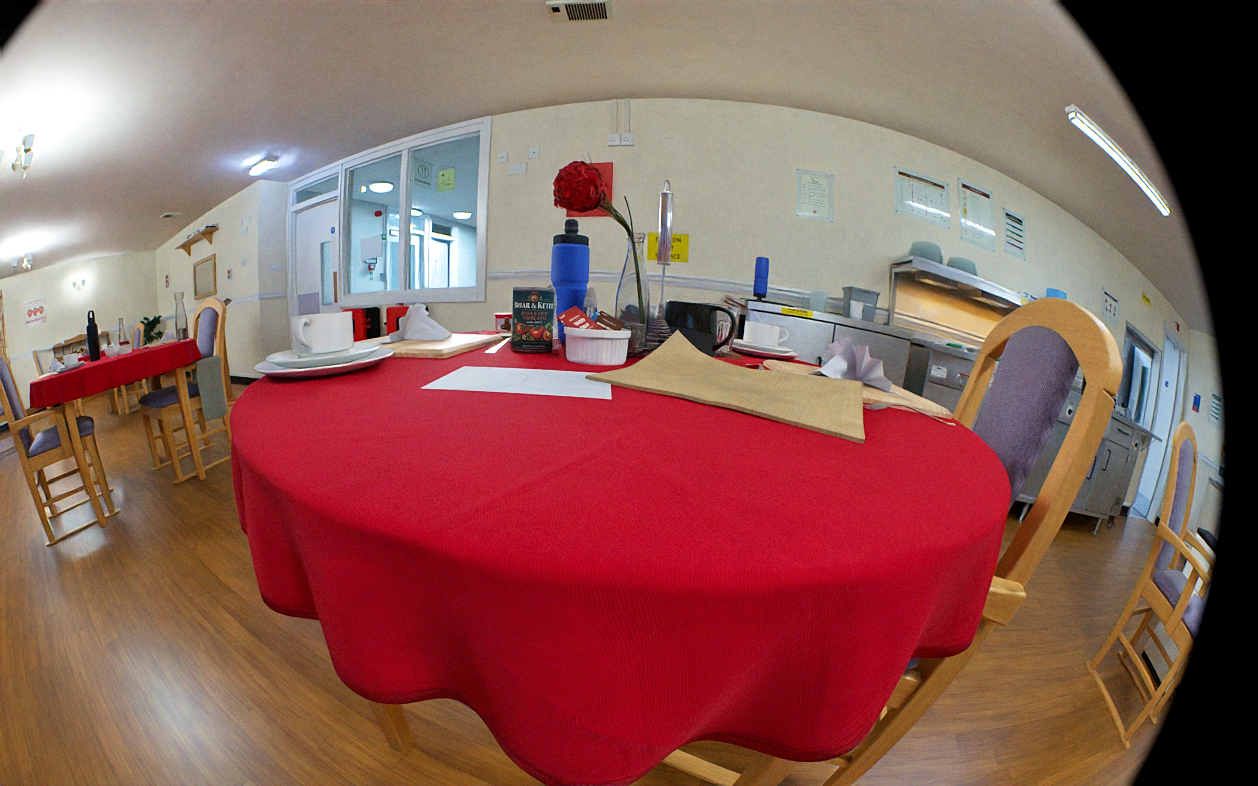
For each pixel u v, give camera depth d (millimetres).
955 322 1732
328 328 424
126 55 491
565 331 534
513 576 130
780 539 140
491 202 2695
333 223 3366
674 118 2044
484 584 135
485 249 2818
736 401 340
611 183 2341
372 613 162
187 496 1509
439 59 1586
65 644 524
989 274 1488
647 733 131
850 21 739
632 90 1960
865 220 1812
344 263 3403
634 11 1136
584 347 518
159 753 432
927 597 123
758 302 1675
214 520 1359
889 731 362
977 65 483
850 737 133
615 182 2347
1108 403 128
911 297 1837
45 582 676
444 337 663
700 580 121
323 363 412
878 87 1124
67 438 952
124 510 1283
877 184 1684
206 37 742
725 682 129
